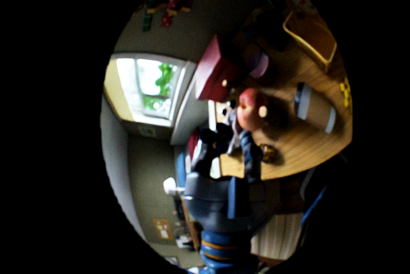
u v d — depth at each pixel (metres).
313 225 0.082
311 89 0.125
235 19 0.363
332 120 0.084
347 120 0.055
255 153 0.143
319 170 0.320
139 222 0.648
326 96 0.119
